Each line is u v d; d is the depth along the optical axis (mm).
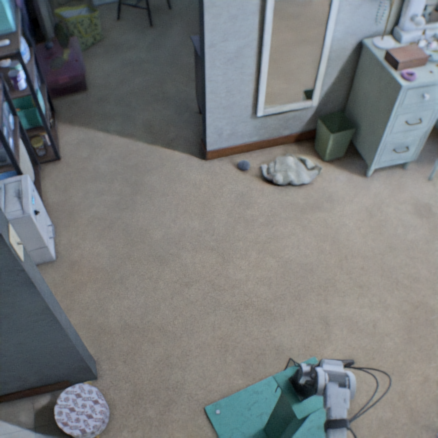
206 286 2580
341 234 2696
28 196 2408
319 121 2874
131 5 4031
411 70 2314
